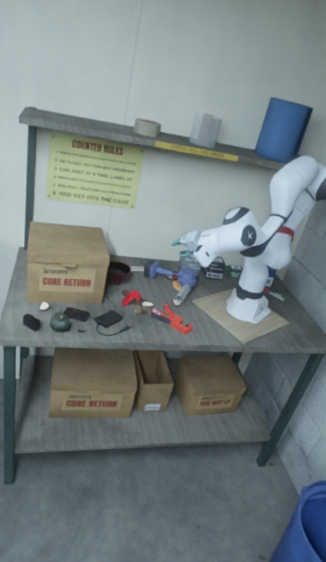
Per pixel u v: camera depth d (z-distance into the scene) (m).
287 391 2.227
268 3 1.574
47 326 1.428
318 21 1.647
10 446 1.659
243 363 2.678
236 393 2.089
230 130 1.815
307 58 1.716
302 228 2.189
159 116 1.718
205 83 1.684
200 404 2.054
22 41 1.473
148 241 2.034
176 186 1.906
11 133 1.631
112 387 1.842
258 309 1.741
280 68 1.715
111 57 1.560
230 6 1.552
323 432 1.912
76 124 1.476
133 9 1.492
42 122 1.414
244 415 2.169
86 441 1.818
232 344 1.575
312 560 1.312
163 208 1.953
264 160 1.670
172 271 2.007
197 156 1.848
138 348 1.474
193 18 1.548
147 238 2.023
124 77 1.608
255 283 1.652
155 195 1.908
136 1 1.480
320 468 1.913
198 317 1.692
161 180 1.875
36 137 1.659
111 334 1.467
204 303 1.781
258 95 1.757
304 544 1.344
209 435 2.000
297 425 2.114
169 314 1.645
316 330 1.806
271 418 2.364
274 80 1.736
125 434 1.898
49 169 1.736
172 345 1.501
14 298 1.530
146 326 1.557
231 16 1.571
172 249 2.088
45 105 1.602
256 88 1.739
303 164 1.343
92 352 2.003
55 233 1.586
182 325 1.570
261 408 2.483
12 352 1.401
